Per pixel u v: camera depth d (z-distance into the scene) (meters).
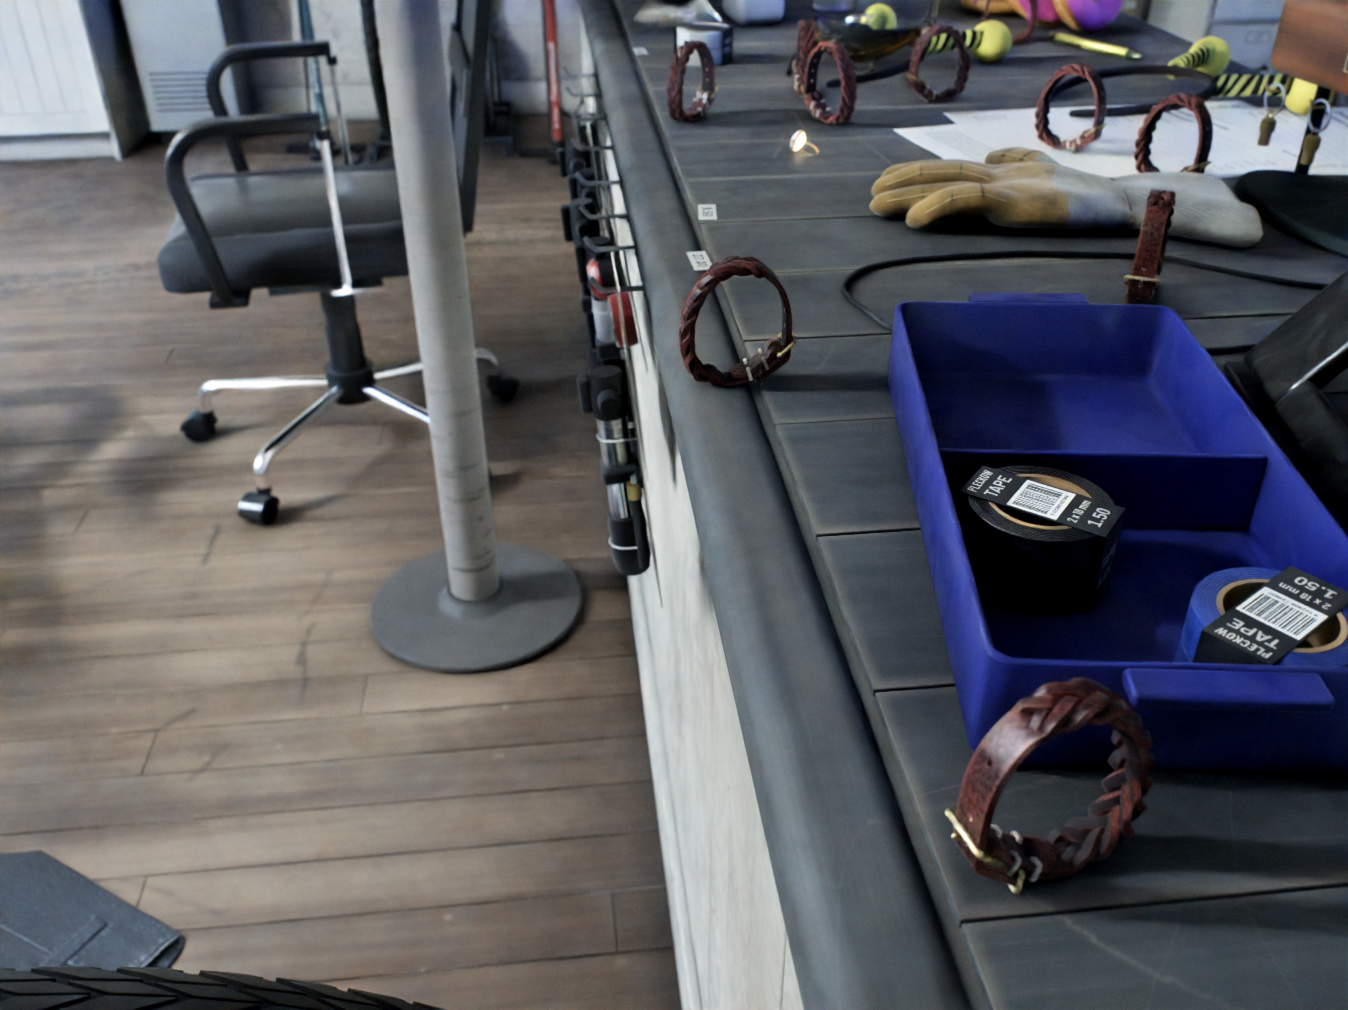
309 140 4.056
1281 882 0.360
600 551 2.073
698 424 0.609
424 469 2.312
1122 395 0.622
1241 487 0.503
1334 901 0.354
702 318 0.718
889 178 0.889
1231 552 0.500
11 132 3.961
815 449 0.583
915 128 1.073
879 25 1.328
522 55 4.460
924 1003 0.326
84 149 4.079
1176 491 0.506
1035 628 0.458
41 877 1.464
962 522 0.484
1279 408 0.588
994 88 1.201
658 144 1.037
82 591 1.979
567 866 1.489
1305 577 0.424
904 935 0.344
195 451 2.374
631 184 0.952
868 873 0.363
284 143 4.234
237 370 2.683
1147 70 1.186
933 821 0.381
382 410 2.519
